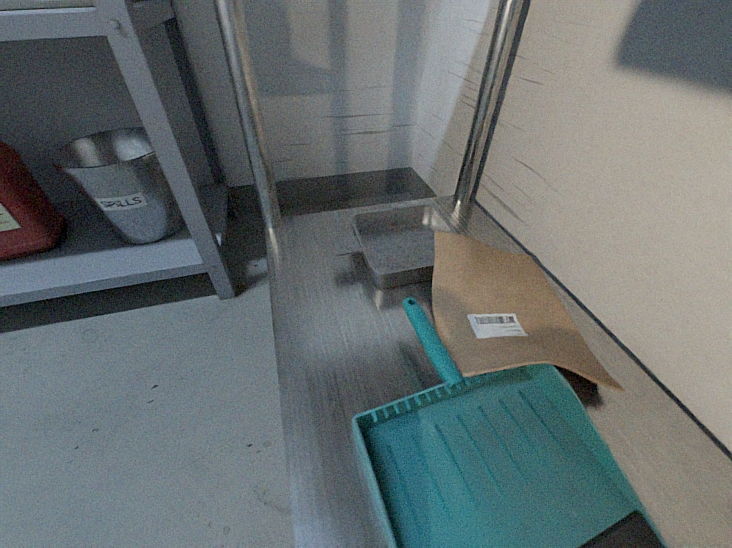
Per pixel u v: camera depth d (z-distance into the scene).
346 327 0.457
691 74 0.329
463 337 0.439
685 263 0.368
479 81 0.670
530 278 0.537
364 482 0.315
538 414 0.366
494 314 0.477
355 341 0.440
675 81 0.344
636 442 0.347
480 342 0.425
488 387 0.390
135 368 0.613
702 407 0.374
